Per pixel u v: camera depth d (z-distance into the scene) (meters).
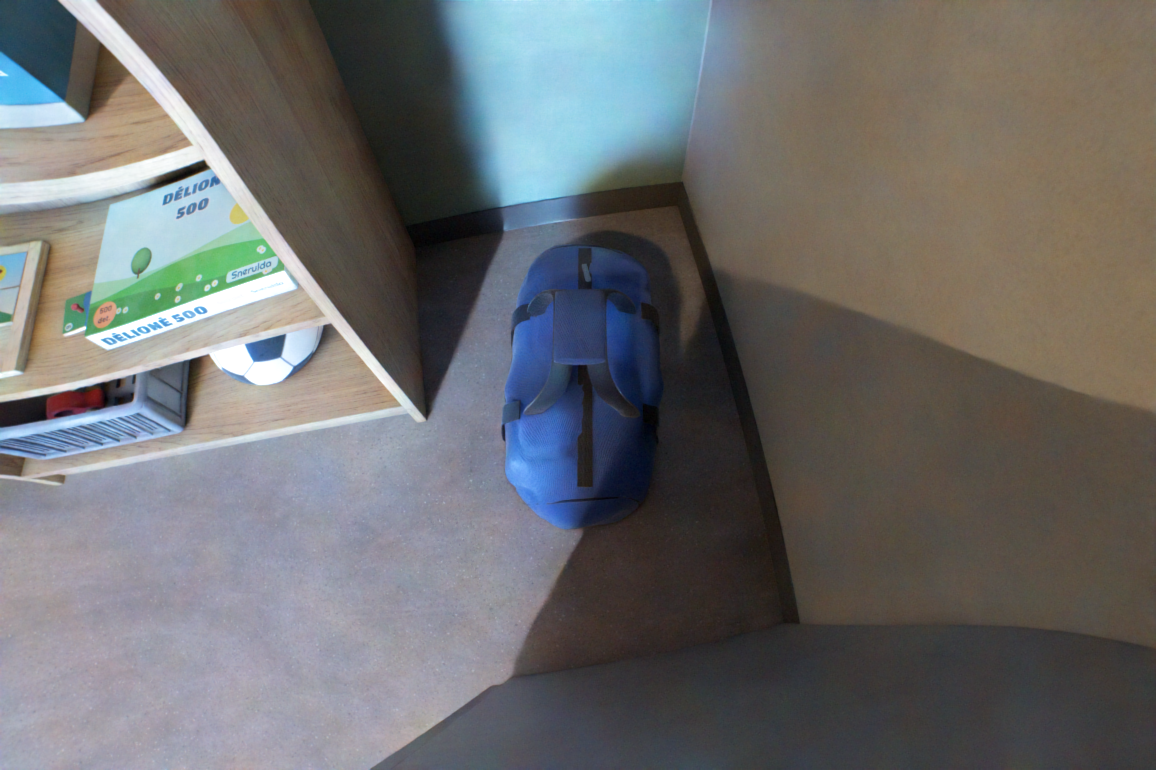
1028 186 0.283
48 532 0.978
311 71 0.592
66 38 0.388
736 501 0.978
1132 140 0.231
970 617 0.398
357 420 1.033
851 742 0.228
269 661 0.897
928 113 0.354
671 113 0.922
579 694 0.601
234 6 0.407
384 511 0.988
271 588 0.942
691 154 1.005
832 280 0.592
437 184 0.999
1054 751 0.173
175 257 0.657
